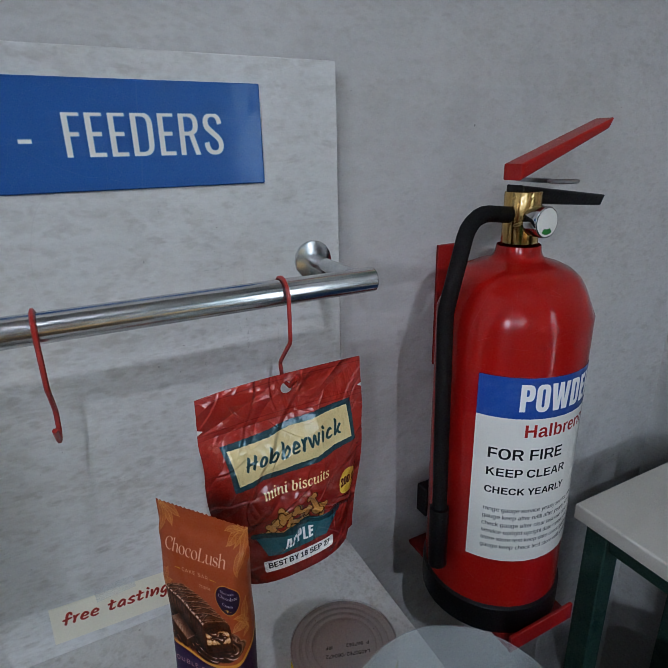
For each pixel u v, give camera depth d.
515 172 0.452
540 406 0.458
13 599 0.435
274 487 0.400
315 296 0.371
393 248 0.537
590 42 0.581
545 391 0.454
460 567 0.541
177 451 0.466
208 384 0.461
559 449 0.482
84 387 0.413
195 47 0.400
